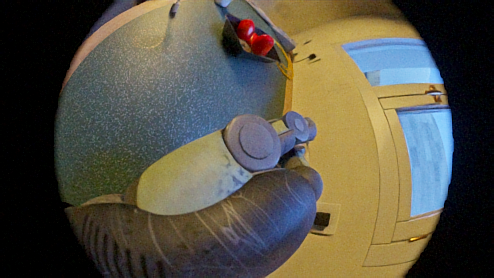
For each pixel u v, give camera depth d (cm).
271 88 35.8
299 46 70.3
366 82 25.7
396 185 12.0
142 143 10.8
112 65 5.2
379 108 20.8
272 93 35.9
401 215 7.7
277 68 42.0
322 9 48.8
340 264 12.5
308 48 60.3
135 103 9.8
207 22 17.4
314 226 22.5
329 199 24.2
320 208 23.9
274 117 35.1
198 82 17.4
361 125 24.7
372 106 22.9
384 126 18.7
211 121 19.3
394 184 12.6
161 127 13.0
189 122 16.3
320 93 40.1
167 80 13.2
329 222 20.5
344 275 9.5
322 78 42.1
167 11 8.8
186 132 15.9
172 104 14.2
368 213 15.2
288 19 76.0
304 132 5.7
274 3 59.8
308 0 44.7
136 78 9.2
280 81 42.1
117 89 7.1
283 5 60.0
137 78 9.4
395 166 13.7
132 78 8.7
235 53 22.7
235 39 19.5
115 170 7.3
